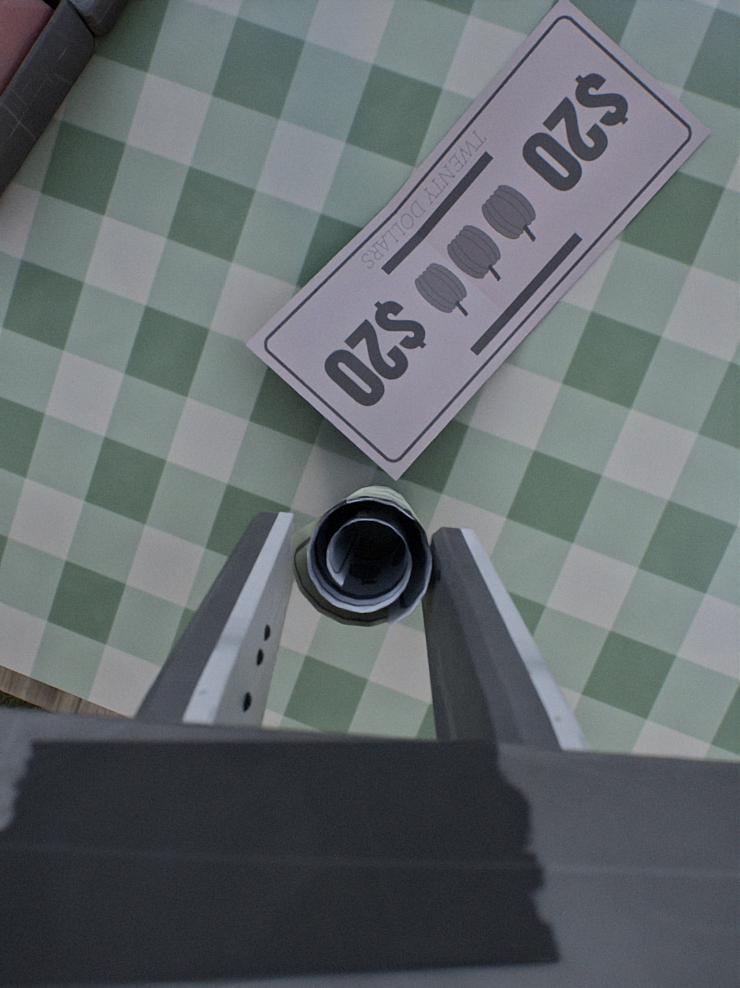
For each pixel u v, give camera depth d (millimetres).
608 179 142
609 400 148
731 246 142
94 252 155
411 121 145
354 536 143
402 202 146
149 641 165
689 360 146
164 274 154
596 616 154
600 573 153
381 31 143
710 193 141
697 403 146
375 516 93
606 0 139
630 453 149
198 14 146
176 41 147
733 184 141
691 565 151
